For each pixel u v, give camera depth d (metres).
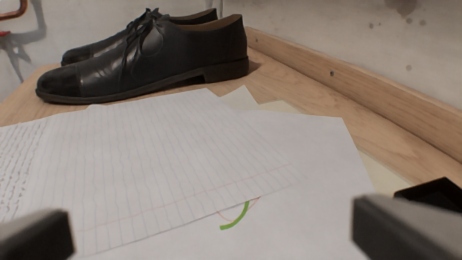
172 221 0.150
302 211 0.157
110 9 0.768
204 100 0.309
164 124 0.252
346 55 0.334
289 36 0.454
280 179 0.182
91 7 0.745
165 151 0.212
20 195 0.162
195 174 0.186
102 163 0.198
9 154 0.209
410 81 0.253
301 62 0.405
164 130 0.242
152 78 0.330
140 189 0.173
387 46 0.271
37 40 0.731
